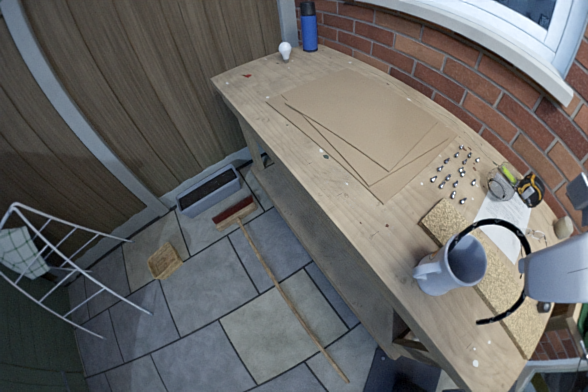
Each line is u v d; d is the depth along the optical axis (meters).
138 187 1.205
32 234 0.735
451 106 0.610
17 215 0.579
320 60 0.866
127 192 1.193
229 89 0.787
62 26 0.338
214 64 1.010
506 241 0.360
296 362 0.935
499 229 0.380
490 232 0.381
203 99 1.138
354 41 0.814
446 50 0.496
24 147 0.493
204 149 1.387
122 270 1.268
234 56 1.041
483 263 0.250
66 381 0.505
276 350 0.979
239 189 1.563
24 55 0.248
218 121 1.313
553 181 0.346
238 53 1.040
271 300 1.139
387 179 0.480
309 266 1.232
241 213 1.383
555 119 0.275
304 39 0.876
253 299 1.148
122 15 0.527
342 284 0.949
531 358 0.477
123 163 1.047
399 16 0.555
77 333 0.931
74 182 0.860
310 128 0.594
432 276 0.305
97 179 0.976
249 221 1.428
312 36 0.854
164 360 0.925
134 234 1.437
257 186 1.576
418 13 0.460
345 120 0.582
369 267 0.394
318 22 0.907
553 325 0.295
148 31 0.665
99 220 1.157
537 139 0.360
